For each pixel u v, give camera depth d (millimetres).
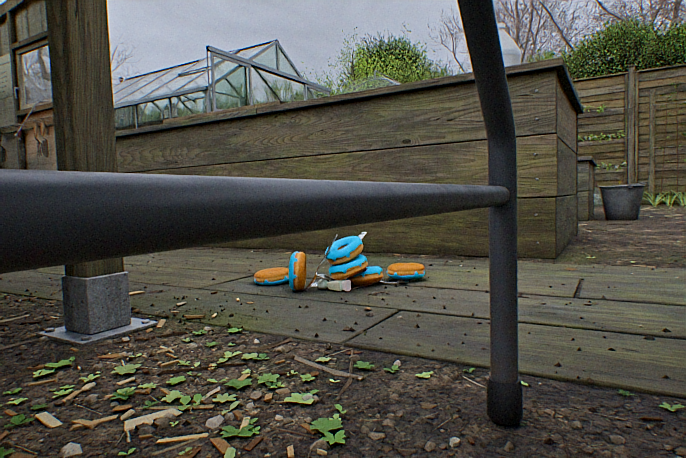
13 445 428
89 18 764
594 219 3442
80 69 752
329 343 684
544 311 843
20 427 465
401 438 420
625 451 387
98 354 674
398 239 1750
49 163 4238
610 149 6445
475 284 1114
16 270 80
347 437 424
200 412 486
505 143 415
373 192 183
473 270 1324
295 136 1960
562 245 1677
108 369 621
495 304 431
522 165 1505
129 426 456
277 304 971
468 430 431
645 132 6223
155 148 2423
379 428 439
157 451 408
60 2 745
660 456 380
